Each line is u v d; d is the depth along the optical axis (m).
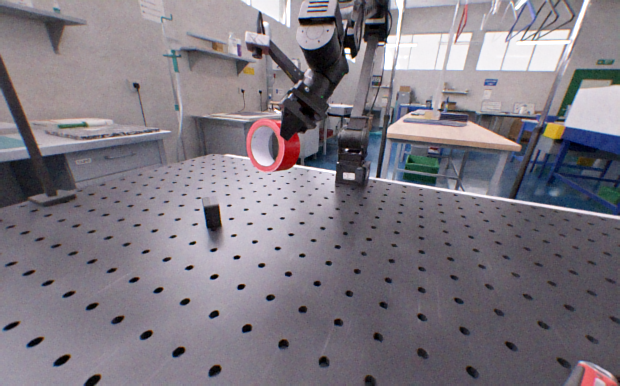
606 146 2.489
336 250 0.442
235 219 0.530
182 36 2.274
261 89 3.502
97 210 0.537
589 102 2.881
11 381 0.226
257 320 0.299
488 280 0.387
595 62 6.844
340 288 0.355
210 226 0.489
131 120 2.007
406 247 0.462
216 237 0.462
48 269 0.362
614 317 0.331
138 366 0.243
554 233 0.542
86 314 0.295
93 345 0.260
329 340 0.279
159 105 2.196
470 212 0.624
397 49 1.346
